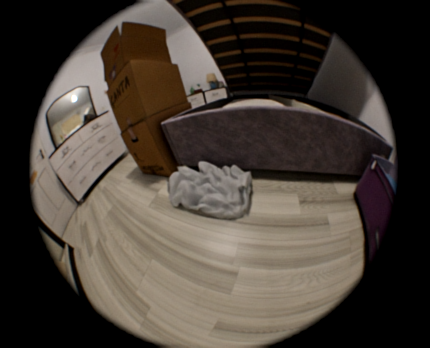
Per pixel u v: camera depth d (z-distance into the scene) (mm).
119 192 601
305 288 76
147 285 160
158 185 569
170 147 549
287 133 288
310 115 212
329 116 174
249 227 302
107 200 553
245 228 303
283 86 1176
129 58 194
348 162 204
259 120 299
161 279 189
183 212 401
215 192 388
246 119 312
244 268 203
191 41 1115
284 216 292
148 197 505
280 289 115
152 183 596
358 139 124
